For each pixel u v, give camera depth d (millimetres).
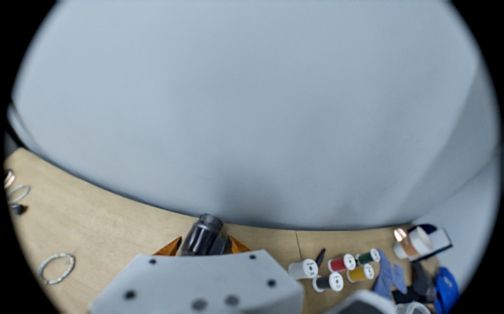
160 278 56
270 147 146
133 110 113
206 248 160
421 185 214
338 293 176
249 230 248
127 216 183
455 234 239
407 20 51
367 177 182
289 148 146
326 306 155
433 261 254
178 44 79
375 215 305
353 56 81
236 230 240
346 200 229
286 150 148
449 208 302
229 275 71
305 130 130
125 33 66
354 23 65
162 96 106
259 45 83
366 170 171
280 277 70
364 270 180
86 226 133
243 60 90
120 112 113
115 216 172
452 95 78
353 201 234
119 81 92
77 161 171
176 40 77
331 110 114
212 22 71
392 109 106
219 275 70
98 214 158
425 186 220
